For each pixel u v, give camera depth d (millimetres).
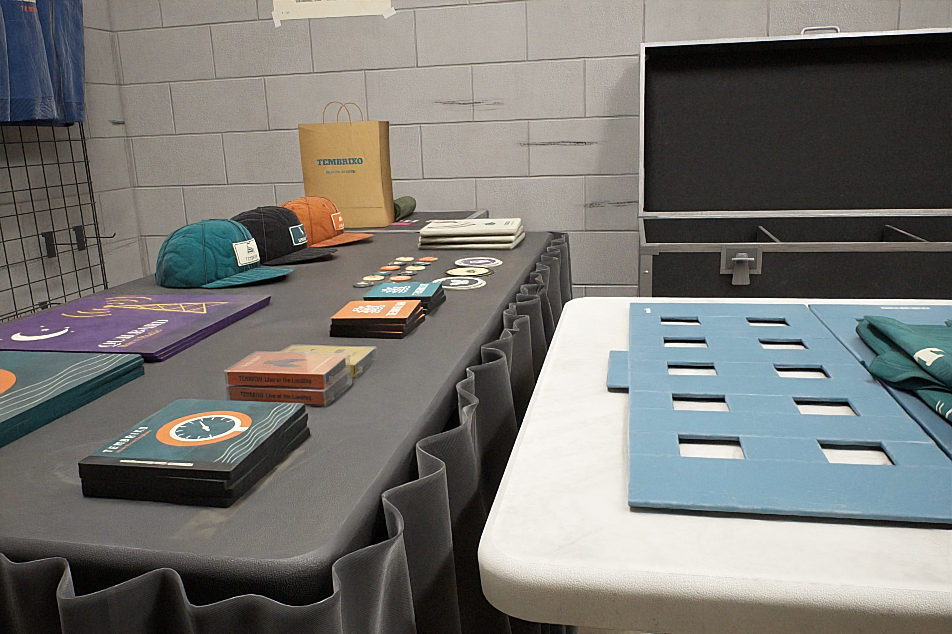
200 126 3016
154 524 529
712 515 513
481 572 490
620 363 815
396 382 809
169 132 3049
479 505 719
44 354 884
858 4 2464
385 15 2768
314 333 1019
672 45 2482
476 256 1576
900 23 2454
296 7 2824
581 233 2828
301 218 1768
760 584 437
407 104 2835
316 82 2881
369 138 2376
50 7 2444
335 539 503
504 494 554
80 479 603
